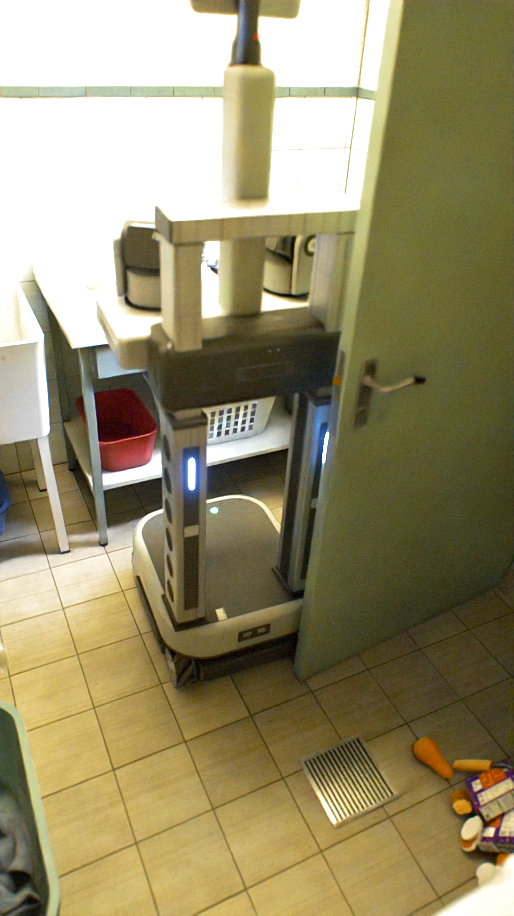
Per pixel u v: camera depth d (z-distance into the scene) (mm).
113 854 1597
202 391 1438
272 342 1439
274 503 2717
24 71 2031
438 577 2110
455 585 2205
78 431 2623
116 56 2115
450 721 1941
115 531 2527
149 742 1836
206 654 1885
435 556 2026
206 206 1285
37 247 2329
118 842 1619
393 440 1604
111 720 1884
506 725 1941
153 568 2017
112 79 2146
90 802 1694
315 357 1504
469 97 1181
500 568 2317
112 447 2333
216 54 2239
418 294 1380
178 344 1358
